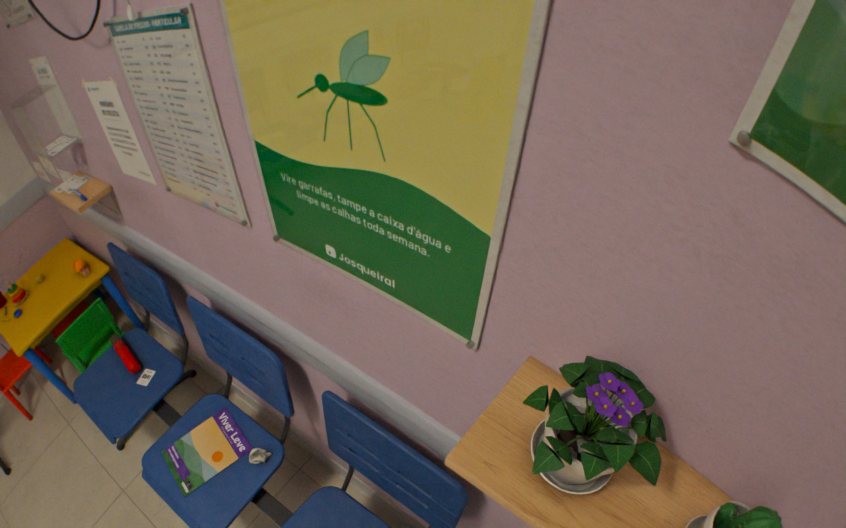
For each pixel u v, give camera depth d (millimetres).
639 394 440
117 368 1528
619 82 245
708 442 484
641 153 286
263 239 775
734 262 305
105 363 1538
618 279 406
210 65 444
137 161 796
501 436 539
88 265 1677
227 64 431
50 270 1682
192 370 2018
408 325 720
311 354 1047
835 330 274
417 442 1087
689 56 193
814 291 267
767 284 297
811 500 419
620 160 303
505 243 463
